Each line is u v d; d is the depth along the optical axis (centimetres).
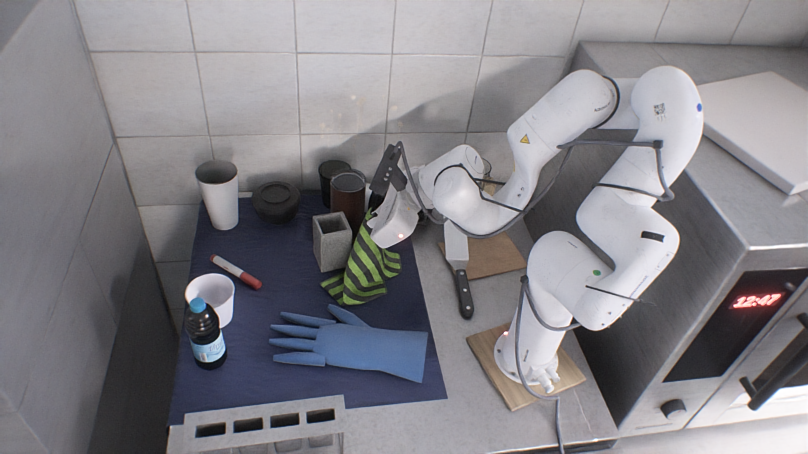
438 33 119.6
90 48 109.9
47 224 87.3
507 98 133.8
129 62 113.1
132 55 112.2
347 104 128.1
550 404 105.1
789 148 96.4
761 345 101.0
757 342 100.0
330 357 104.8
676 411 109.6
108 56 111.6
